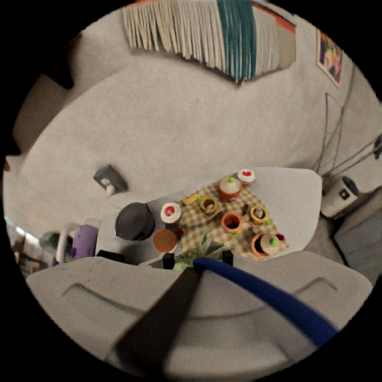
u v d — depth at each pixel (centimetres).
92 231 28.1
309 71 17.9
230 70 19.3
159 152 36.0
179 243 26.4
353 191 45.5
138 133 28.2
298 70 19.0
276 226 25.5
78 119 15.7
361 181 42.5
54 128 11.6
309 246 76.5
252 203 31.6
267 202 31.2
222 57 16.1
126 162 33.6
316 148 77.0
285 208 28.6
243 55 15.5
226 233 26.6
